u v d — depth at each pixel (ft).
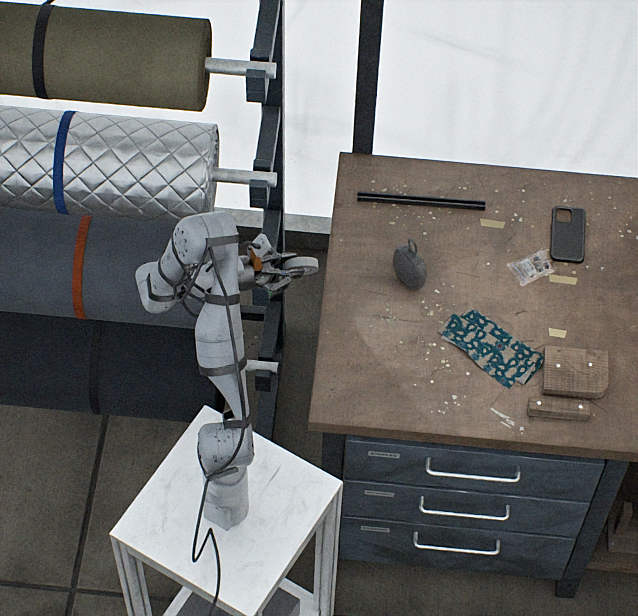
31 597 13.565
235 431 10.085
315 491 11.065
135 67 10.069
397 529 12.682
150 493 11.040
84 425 14.454
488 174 12.342
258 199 11.297
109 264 12.057
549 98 13.574
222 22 13.179
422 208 12.159
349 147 14.426
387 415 11.198
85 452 14.308
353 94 13.791
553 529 12.391
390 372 11.384
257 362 13.575
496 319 11.635
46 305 12.264
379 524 12.636
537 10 12.703
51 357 13.160
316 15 12.993
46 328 13.188
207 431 10.088
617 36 12.847
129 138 11.043
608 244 12.005
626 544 13.088
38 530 13.896
